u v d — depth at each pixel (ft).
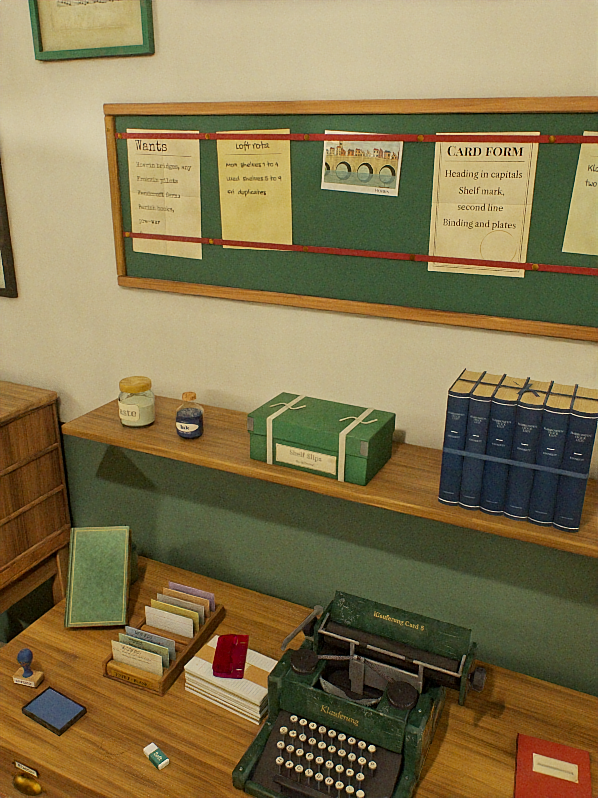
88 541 5.360
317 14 4.181
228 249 4.916
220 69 4.559
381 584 5.304
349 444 4.146
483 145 3.967
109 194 5.259
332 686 4.264
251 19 4.365
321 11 4.166
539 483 3.718
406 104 4.054
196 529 5.968
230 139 4.631
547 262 4.023
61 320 5.884
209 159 4.757
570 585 4.634
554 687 4.763
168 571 5.997
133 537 6.345
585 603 4.628
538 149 3.857
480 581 4.922
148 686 4.652
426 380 4.621
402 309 4.462
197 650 5.040
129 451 6.021
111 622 5.177
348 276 4.586
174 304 5.320
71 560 5.306
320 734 4.104
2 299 6.112
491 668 4.929
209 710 4.538
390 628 4.373
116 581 5.276
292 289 4.796
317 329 4.854
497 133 3.916
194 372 5.443
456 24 3.873
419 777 3.998
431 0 3.889
